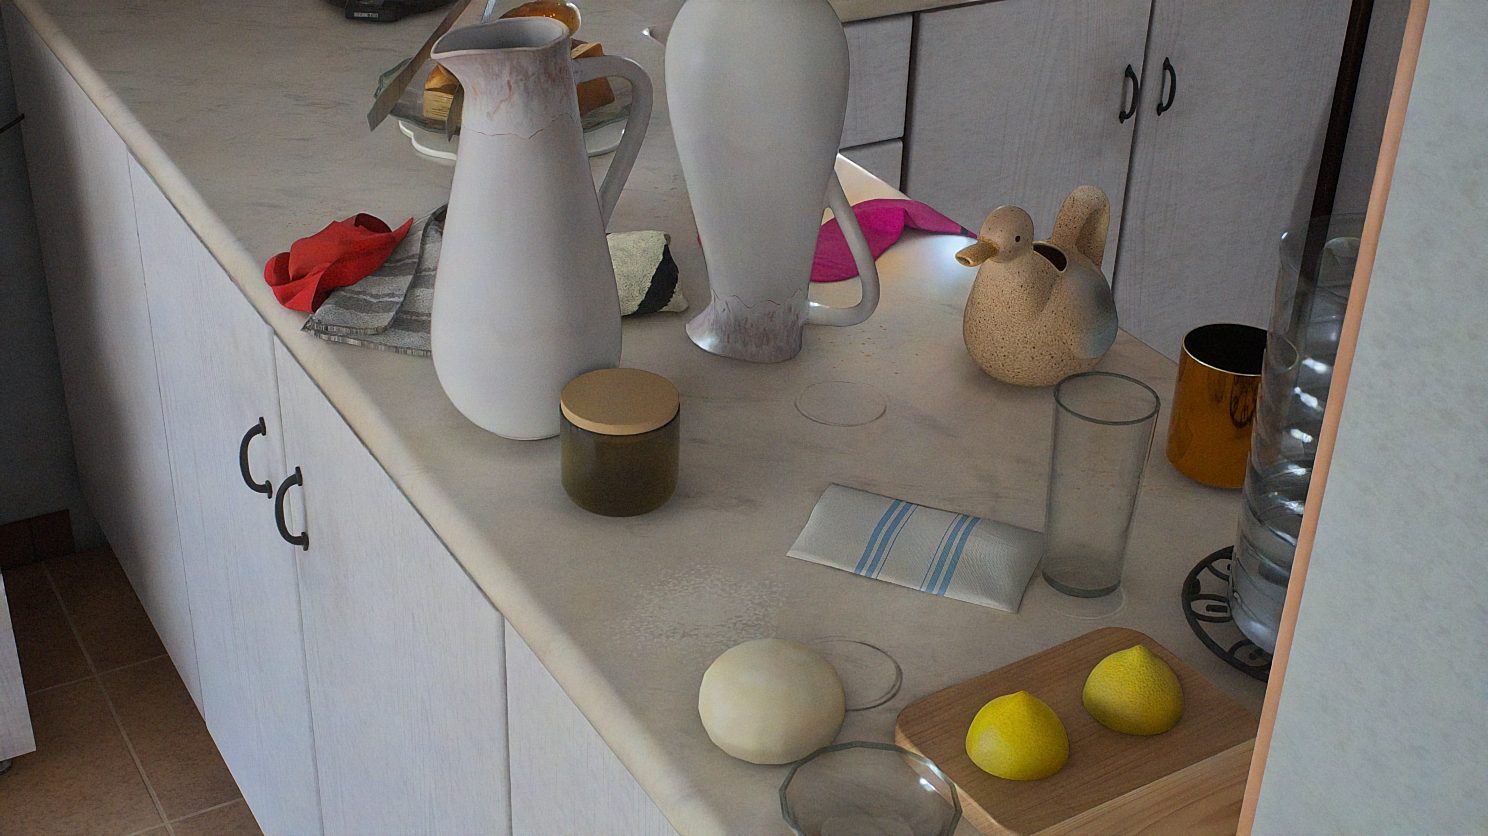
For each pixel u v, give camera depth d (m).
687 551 1.261
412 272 1.568
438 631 1.396
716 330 1.494
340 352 1.487
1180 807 0.971
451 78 1.860
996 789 1.040
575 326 1.312
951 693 1.112
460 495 1.312
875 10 2.350
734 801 1.048
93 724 2.478
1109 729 1.088
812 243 1.451
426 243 1.592
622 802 1.152
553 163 1.272
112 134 1.999
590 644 1.169
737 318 1.470
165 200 1.849
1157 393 1.470
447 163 1.825
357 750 1.691
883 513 1.305
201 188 1.755
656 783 1.073
